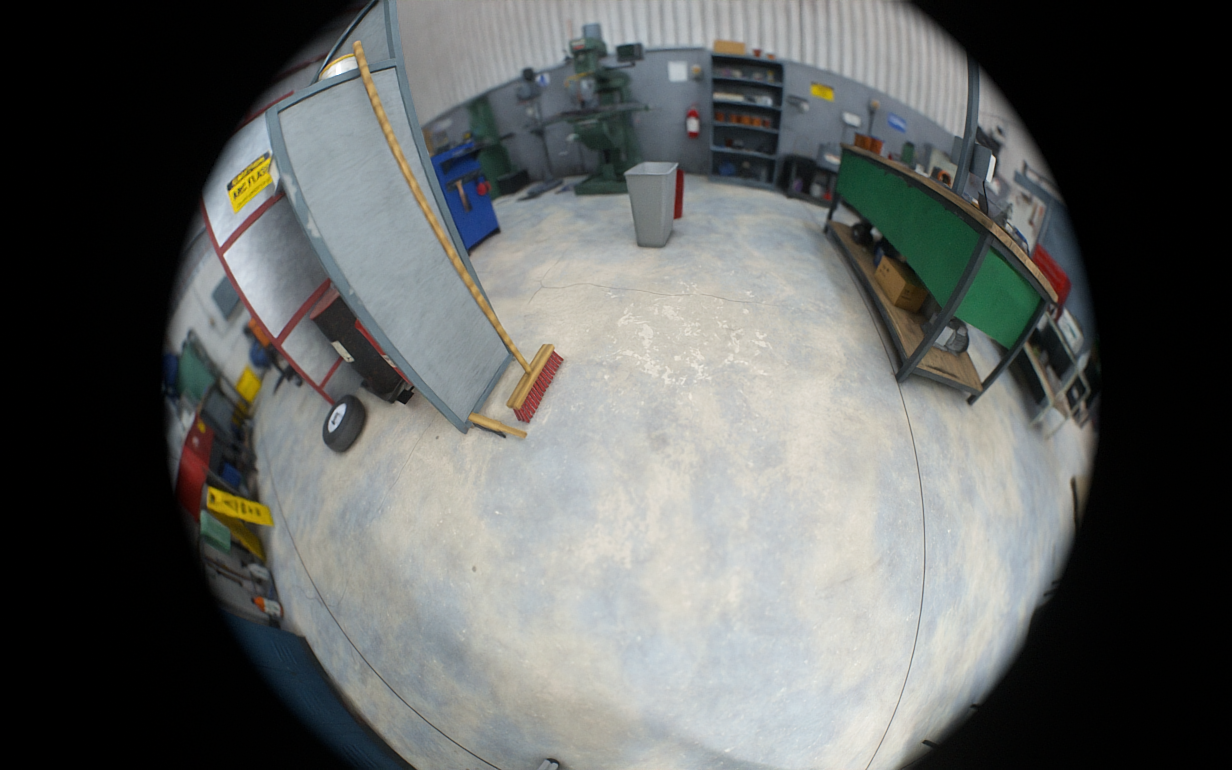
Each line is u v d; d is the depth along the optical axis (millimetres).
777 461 799
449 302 778
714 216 2027
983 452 591
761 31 1188
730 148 2443
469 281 673
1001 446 554
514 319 1349
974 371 720
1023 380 697
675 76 2041
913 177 589
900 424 795
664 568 651
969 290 472
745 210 2138
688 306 1285
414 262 603
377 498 785
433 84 2110
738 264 1511
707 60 1751
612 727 363
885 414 834
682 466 827
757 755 235
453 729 280
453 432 962
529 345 1214
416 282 631
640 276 1477
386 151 363
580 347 1173
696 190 2574
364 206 384
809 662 410
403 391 1025
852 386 932
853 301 1268
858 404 880
